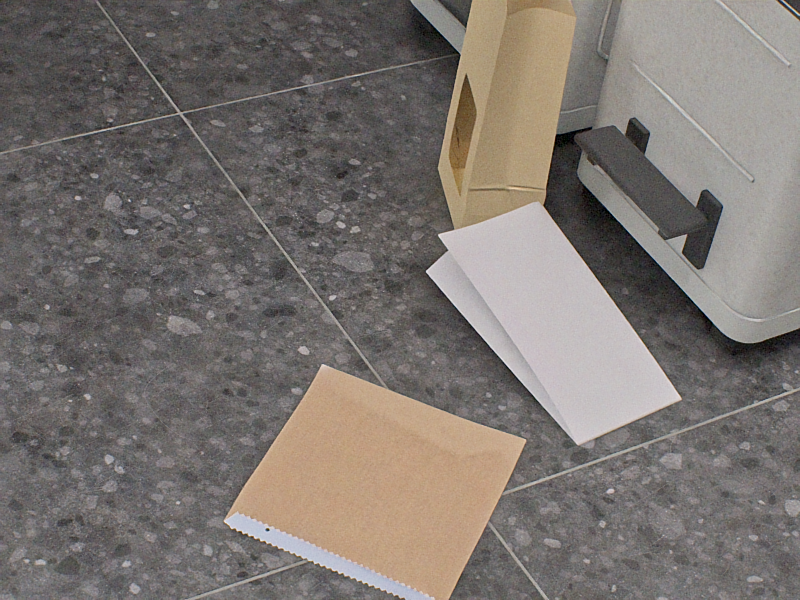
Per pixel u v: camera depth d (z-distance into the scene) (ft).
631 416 5.701
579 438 5.593
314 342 5.750
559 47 5.769
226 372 5.593
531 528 5.303
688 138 5.836
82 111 6.453
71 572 4.926
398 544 5.167
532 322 5.777
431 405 5.619
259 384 5.576
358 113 6.682
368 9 7.209
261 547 5.099
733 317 5.856
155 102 6.554
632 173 5.863
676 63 5.793
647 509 5.426
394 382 5.670
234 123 6.528
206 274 5.910
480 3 5.998
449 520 5.272
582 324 5.841
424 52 7.041
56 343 5.573
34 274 5.788
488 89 5.832
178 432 5.377
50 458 5.222
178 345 5.648
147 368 5.554
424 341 5.828
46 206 6.042
